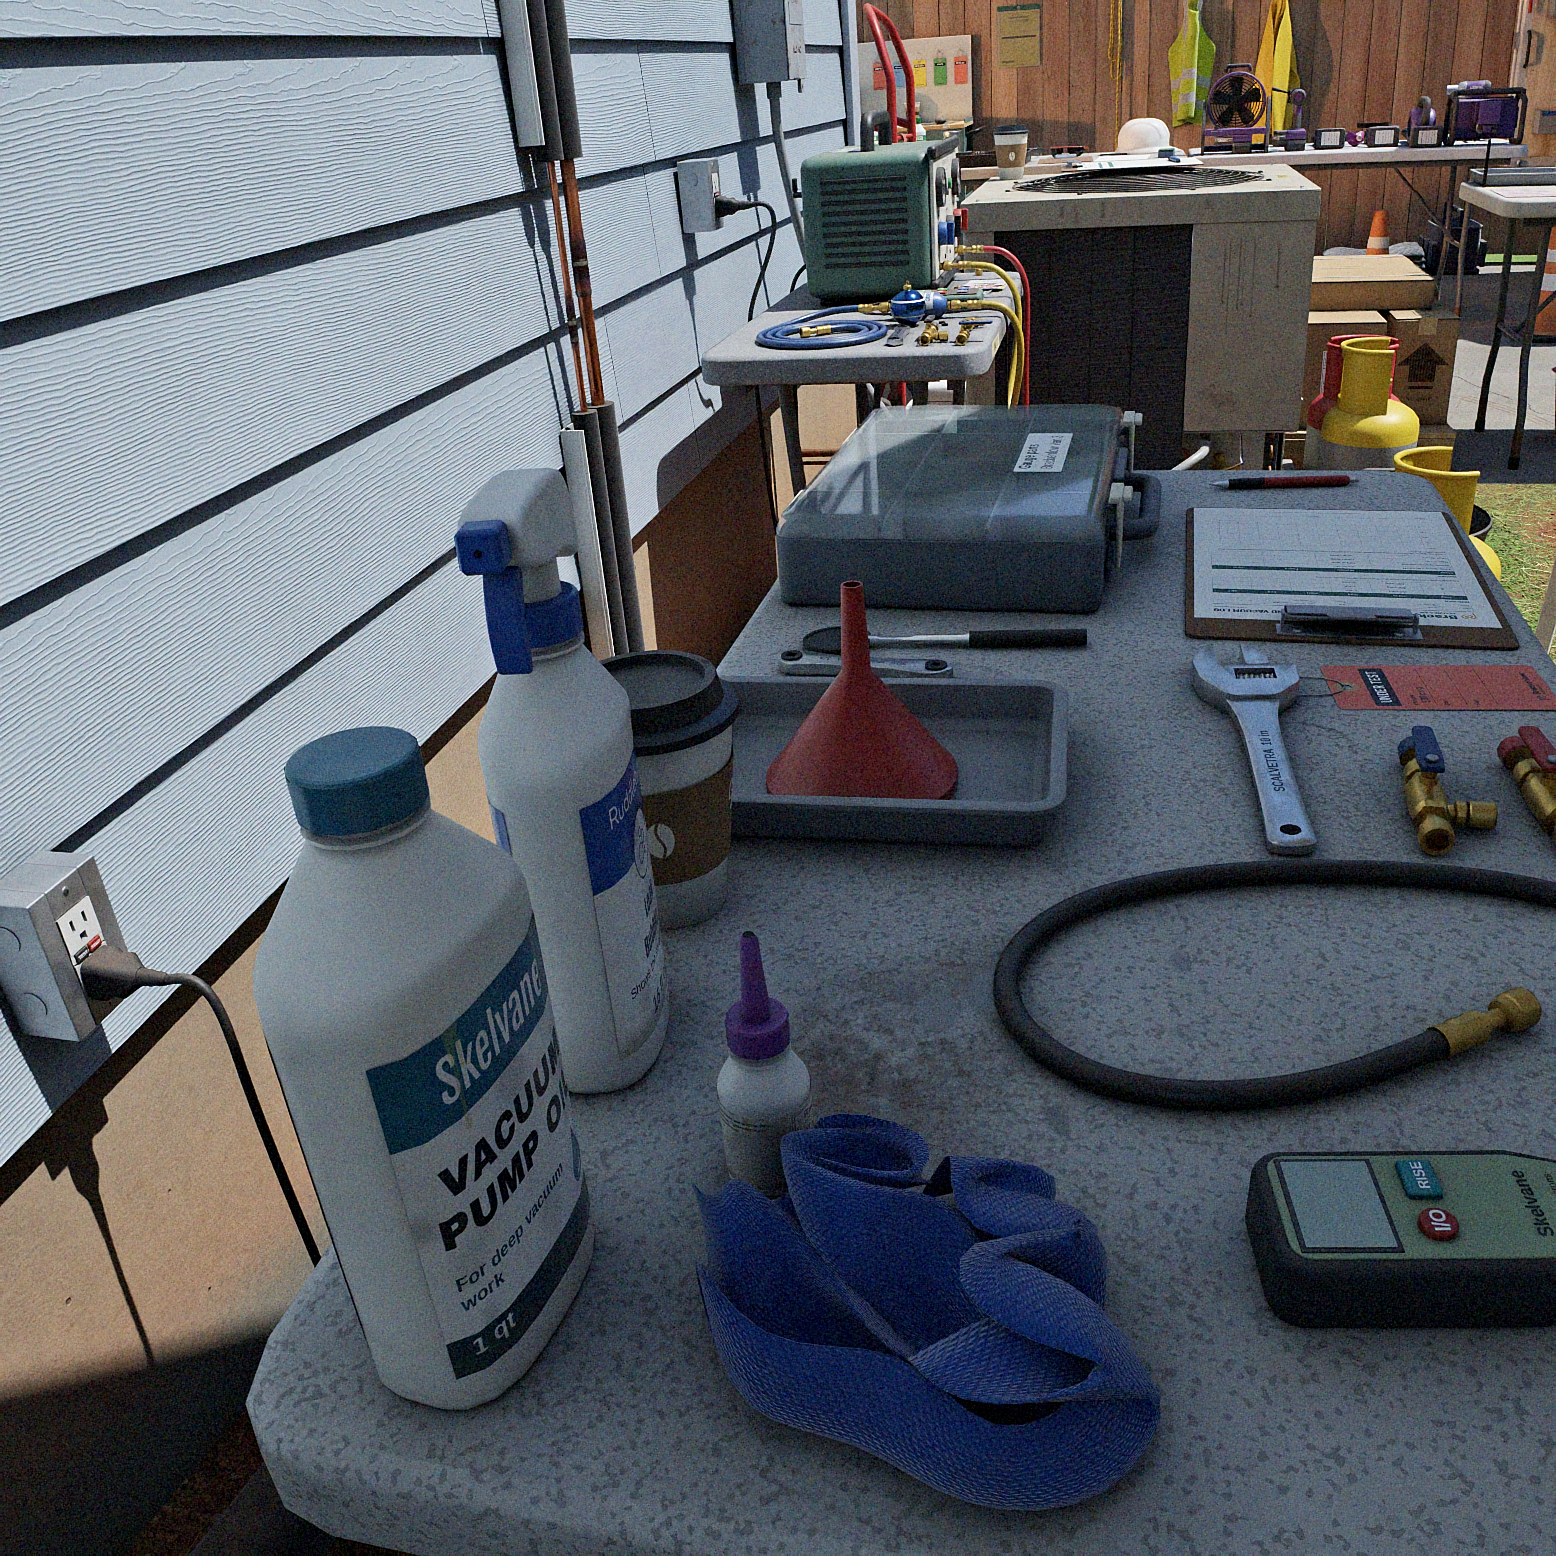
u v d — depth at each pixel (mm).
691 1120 563
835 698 768
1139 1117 544
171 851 1101
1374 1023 583
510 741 511
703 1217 470
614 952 550
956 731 860
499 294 1632
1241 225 2759
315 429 1264
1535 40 6207
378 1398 450
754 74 2543
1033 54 7250
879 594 1066
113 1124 1069
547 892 530
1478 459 3870
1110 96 7270
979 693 857
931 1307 451
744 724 892
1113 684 915
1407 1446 404
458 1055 391
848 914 691
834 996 631
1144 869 707
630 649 2006
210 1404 1200
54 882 908
